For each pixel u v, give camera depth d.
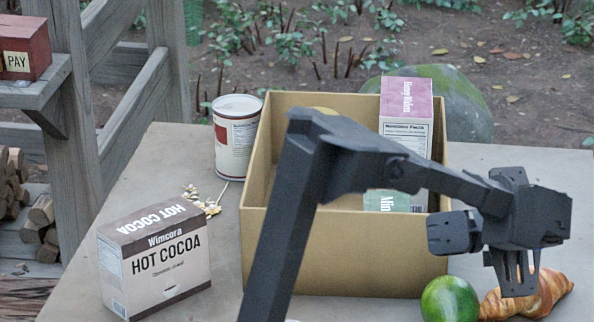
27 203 3.350
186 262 1.442
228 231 1.613
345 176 0.913
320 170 0.919
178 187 1.717
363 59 4.553
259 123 1.612
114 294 1.417
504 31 4.874
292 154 0.932
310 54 4.623
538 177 1.768
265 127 1.658
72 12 2.269
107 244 1.379
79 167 2.422
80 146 2.393
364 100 1.706
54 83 2.195
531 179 1.762
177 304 1.459
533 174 1.776
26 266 3.070
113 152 2.694
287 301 0.973
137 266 1.387
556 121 4.145
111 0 2.601
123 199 1.682
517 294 1.281
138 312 1.420
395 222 1.414
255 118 1.691
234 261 1.547
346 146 0.900
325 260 1.450
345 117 0.995
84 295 1.472
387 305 1.467
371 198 1.540
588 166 1.802
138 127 2.892
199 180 1.737
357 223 1.417
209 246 1.578
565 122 4.143
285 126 1.735
